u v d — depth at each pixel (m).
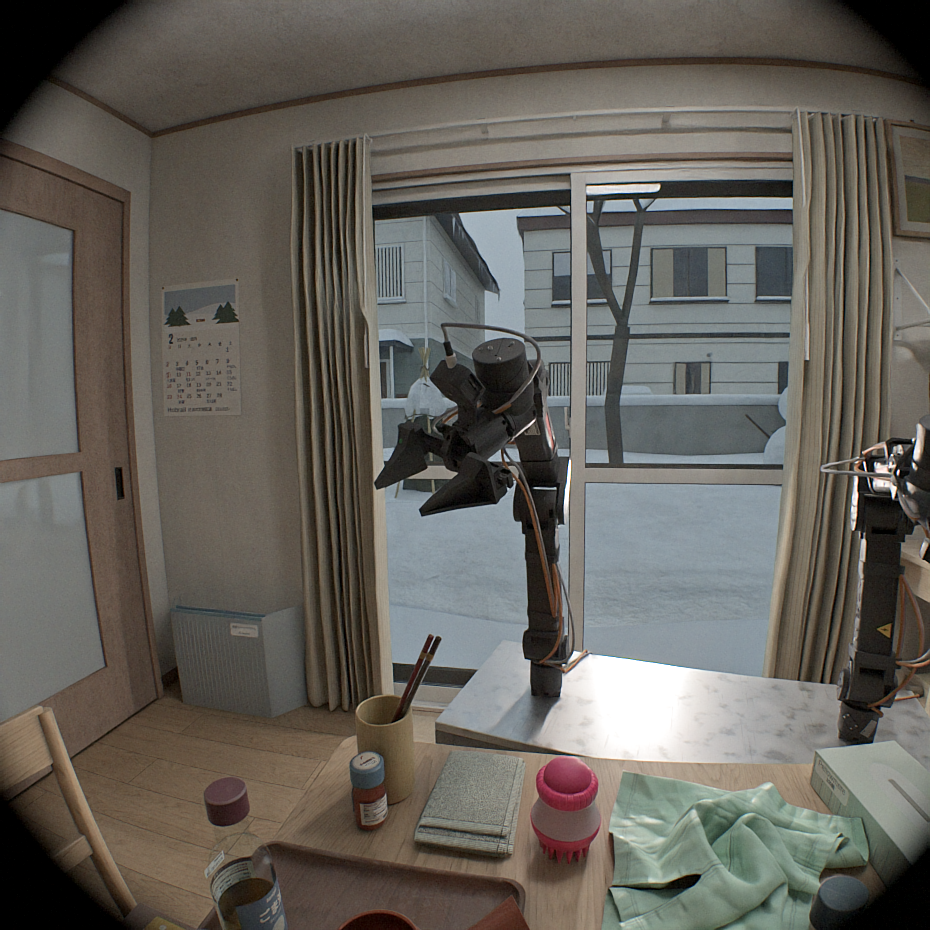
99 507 1.743
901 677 1.521
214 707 1.955
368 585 1.841
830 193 1.437
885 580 0.707
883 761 0.531
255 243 1.899
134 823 1.298
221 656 1.908
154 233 1.970
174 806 1.392
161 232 1.964
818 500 1.572
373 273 1.732
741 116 1.569
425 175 1.765
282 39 1.457
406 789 0.586
